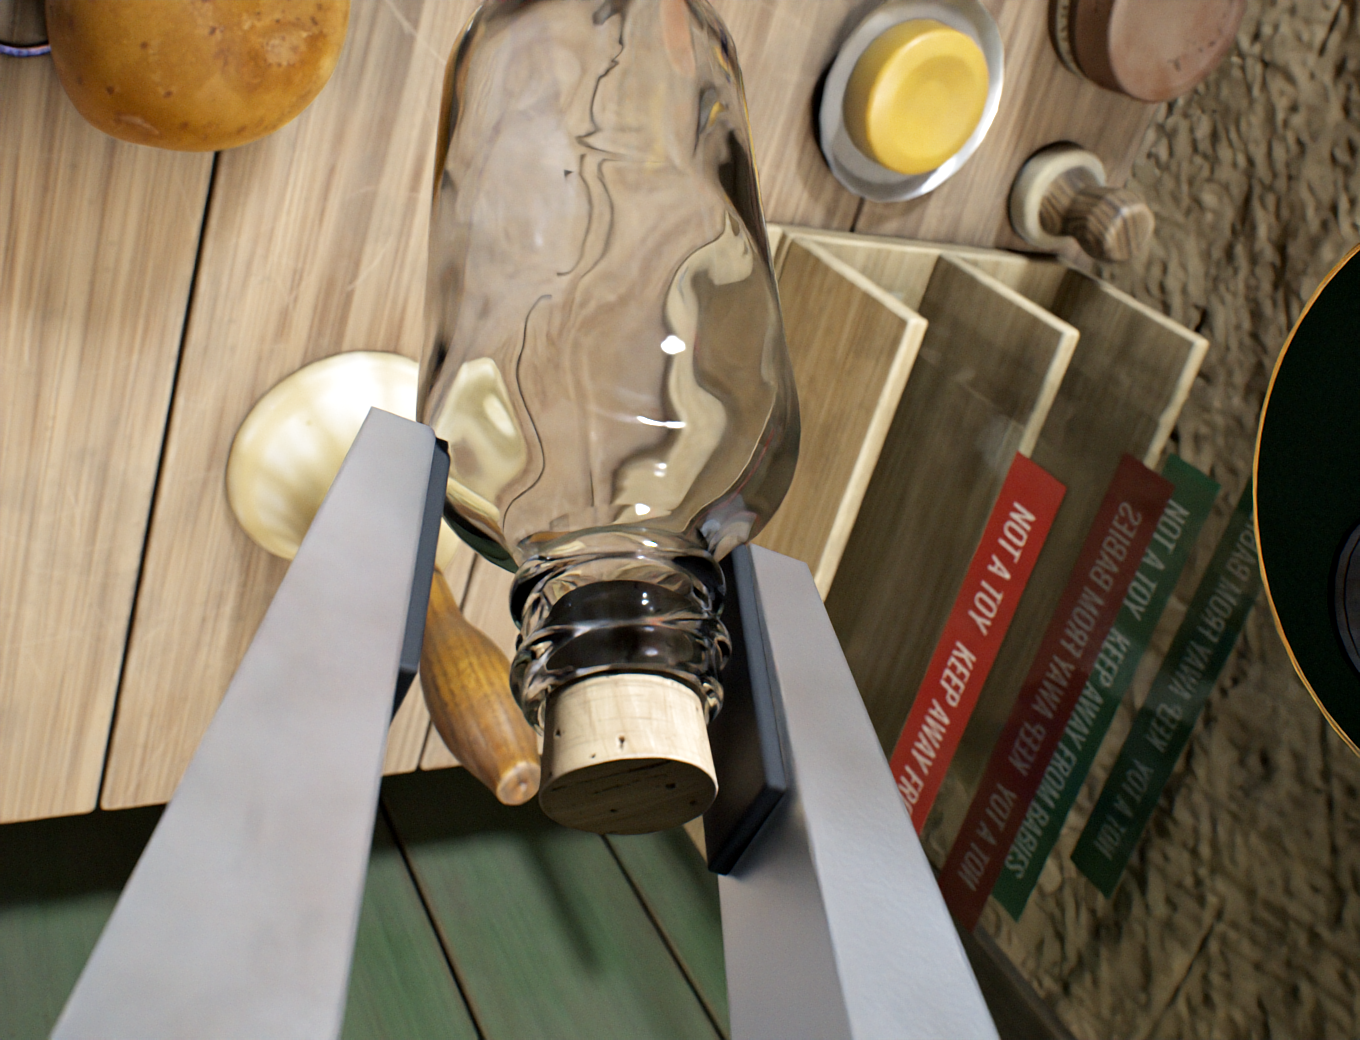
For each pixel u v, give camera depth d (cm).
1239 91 56.3
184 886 7.8
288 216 42.2
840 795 11.1
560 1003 58.3
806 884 10.3
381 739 9.5
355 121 41.9
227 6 32.8
